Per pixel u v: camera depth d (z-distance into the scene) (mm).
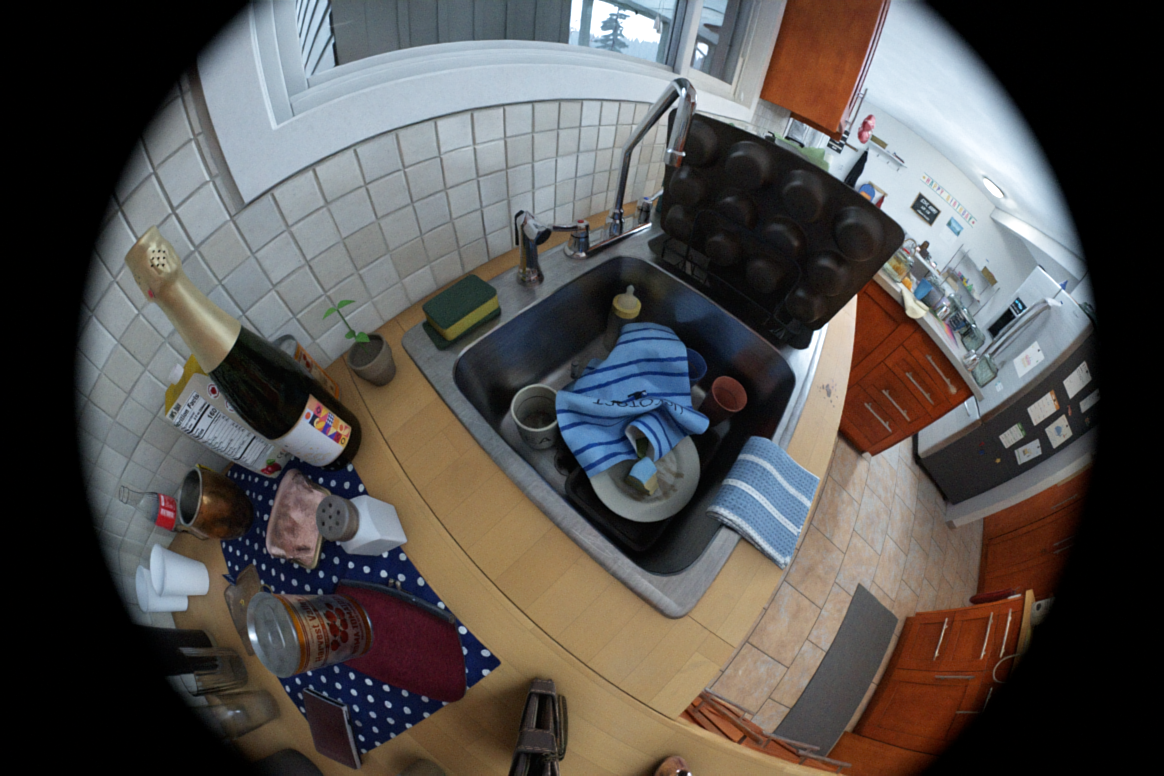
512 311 424
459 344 385
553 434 475
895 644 676
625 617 236
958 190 1376
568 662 206
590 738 156
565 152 425
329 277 275
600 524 457
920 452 1266
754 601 243
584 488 487
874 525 1118
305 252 227
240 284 171
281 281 220
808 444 353
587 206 575
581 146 437
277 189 152
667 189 465
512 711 168
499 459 308
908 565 949
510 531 273
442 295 376
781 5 275
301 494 223
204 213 90
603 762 137
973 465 865
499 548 263
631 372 530
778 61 504
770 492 305
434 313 358
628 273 560
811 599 931
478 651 201
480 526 272
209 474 153
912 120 1168
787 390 417
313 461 233
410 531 257
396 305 395
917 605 780
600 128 428
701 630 228
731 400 544
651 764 134
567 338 577
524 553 263
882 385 1027
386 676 157
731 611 238
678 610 237
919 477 1287
